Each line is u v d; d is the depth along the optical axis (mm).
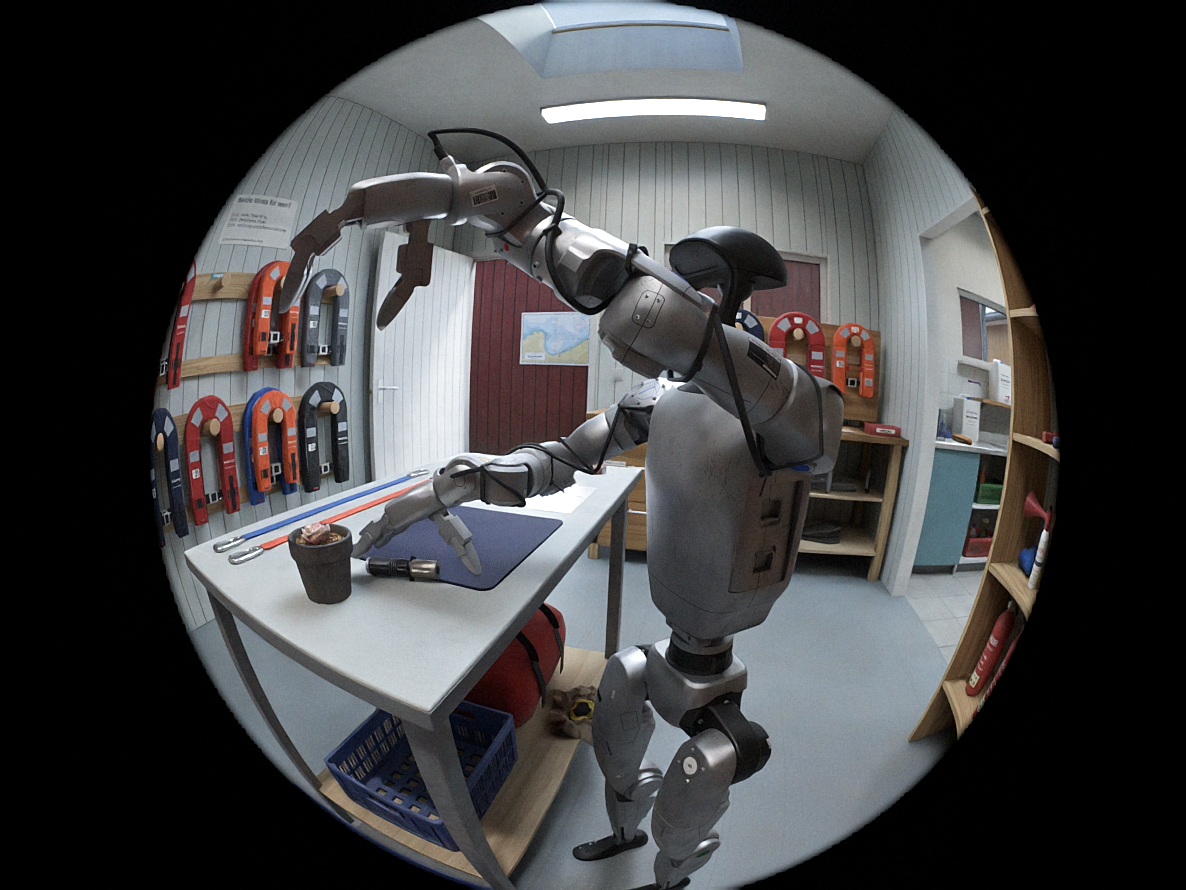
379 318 323
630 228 3101
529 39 1671
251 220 1413
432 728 331
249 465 1709
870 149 2225
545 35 1827
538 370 5239
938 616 1885
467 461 539
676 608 533
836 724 1261
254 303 1588
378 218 261
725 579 466
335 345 2265
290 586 489
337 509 828
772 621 2077
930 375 1994
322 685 1309
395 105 2016
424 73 1676
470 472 525
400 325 2762
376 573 561
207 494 1434
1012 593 697
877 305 2761
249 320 1585
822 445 358
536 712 1142
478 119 2498
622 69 1897
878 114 1622
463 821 412
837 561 2801
